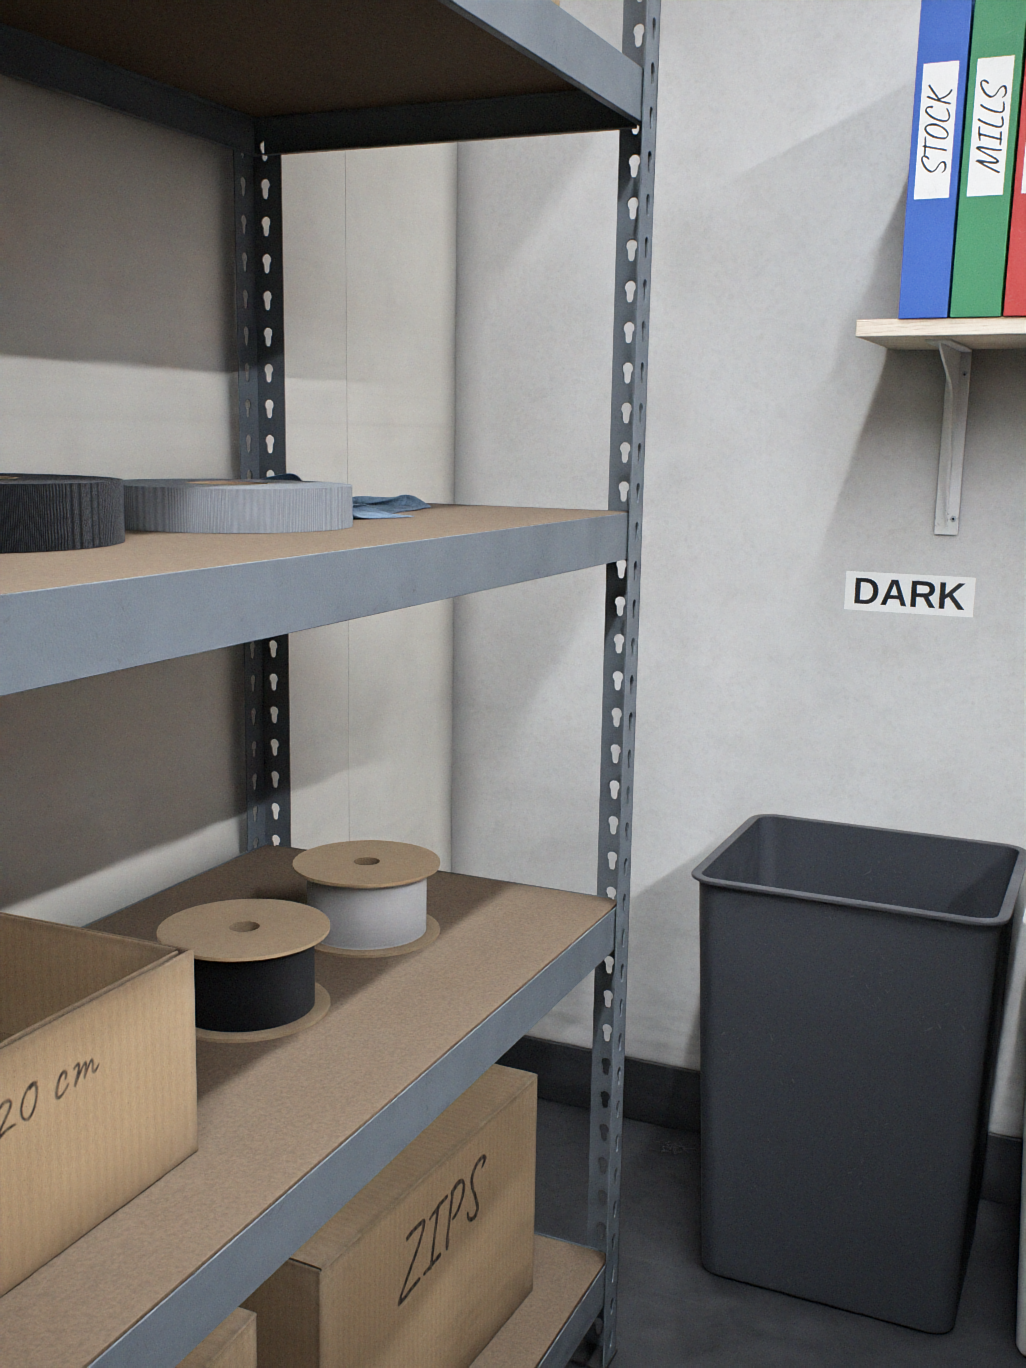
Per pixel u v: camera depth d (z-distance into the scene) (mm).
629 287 1875
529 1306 1429
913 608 1790
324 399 1691
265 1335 1115
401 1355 1211
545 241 1913
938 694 1796
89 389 1318
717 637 1903
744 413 1839
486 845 2102
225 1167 914
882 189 1726
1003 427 1713
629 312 1351
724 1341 1571
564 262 1907
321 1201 924
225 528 992
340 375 1719
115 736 1396
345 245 1704
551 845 2057
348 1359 1131
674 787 1964
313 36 1162
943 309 1483
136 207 1356
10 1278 780
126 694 1406
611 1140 1469
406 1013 1158
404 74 1279
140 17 1121
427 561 979
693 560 1899
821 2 1721
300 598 834
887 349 1754
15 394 1234
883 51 1701
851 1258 1610
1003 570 1739
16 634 626
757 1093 1618
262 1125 969
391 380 1835
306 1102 1003
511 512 1322
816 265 1772
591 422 1927
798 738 1880
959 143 1451
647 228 1317
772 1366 1531
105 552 828
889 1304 1602
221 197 1475
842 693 1846
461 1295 1302
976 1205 1751
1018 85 1421
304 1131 962
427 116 1400
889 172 1720
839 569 1821
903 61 1694
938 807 1819
